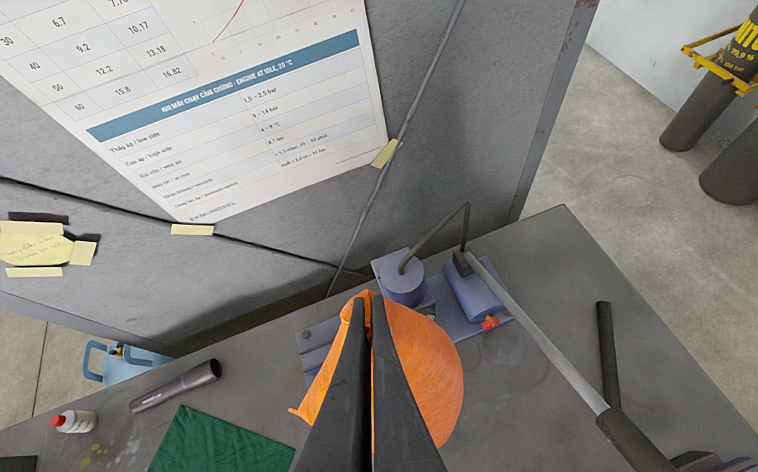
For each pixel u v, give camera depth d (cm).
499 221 80.0
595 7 41.5
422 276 39.5
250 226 52.1
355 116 41.5
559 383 51.8
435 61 38.7
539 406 50.7
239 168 41.9
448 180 60.0
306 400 14.1
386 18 34.3
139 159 36.5
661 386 49.5
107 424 59.7
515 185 69.2
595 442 47.6
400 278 39.8
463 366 55.0
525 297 58.7
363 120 42.3
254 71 33.3
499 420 50.7
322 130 41.5
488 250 64.0
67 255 43.6
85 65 28.3
